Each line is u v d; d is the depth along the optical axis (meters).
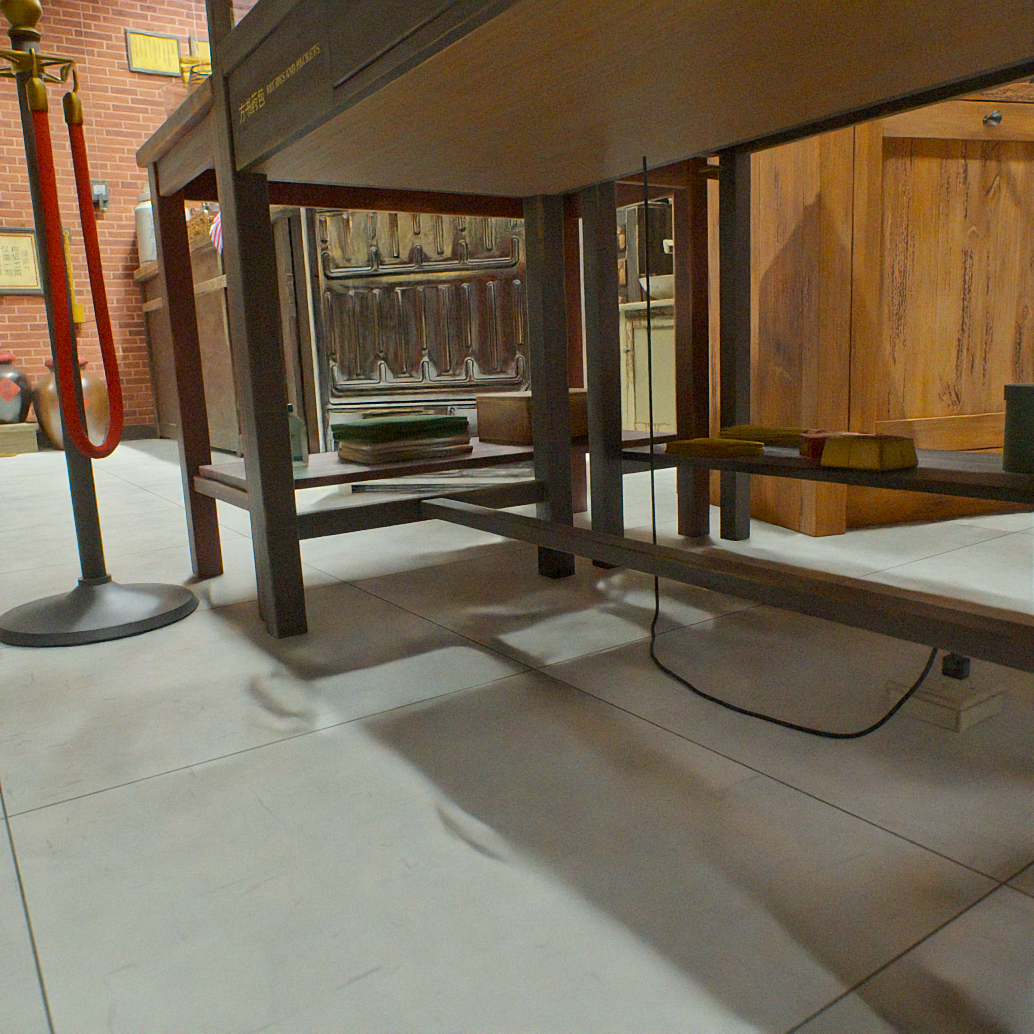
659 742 0.909
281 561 1.294
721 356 1.787
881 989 0.547
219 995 0.569
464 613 1.401
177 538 2.137
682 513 1.894
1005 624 0.687
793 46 0.786
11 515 2.617
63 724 1.025
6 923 0.653
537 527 1.162
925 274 1.803
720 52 0.795
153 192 1.604
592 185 1.408
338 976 0.582
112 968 0.599
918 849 0.696
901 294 1.797
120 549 2.035
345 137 1.037
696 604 1.392
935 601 1.349
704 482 1.872
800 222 1.775
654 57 0.801
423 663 1.179
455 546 1.903
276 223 3.240
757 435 1.591
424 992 0.564
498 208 2.019
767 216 1.889
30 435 4.749
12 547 2.118
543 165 1.242
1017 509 2.023
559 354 1.527
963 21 0.739
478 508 1.326
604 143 1.126
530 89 0.882
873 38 0.773
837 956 0.579
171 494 2.907
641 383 3.326
